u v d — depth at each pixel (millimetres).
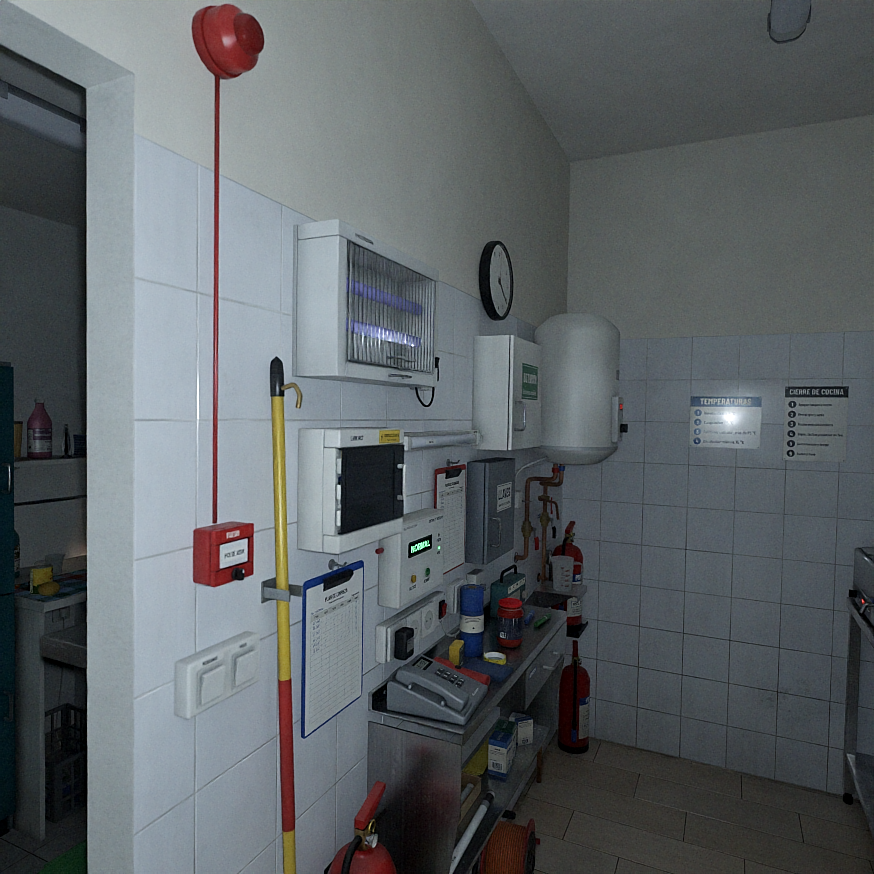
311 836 1302
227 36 946
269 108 1119
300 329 1186
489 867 2026
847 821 2535
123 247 884
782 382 2773
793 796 2698
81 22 796
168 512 943
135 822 906
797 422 2748
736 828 2480
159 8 902
